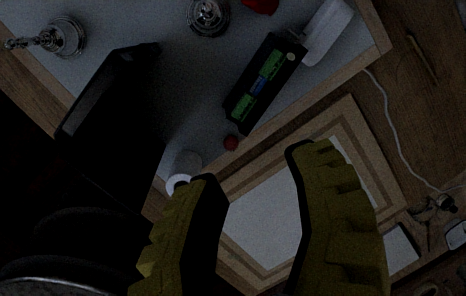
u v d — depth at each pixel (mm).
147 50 243
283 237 588
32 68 328
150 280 76
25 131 1319
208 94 362
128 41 325
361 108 475
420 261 908
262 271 638
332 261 57
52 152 1385
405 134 505
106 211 903
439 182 567
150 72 344
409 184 563
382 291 56
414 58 437
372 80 452
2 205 1522
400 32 416
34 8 295
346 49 345
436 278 908
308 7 320
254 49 339
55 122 450
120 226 882
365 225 68
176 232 94
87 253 738
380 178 534
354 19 328
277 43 268
